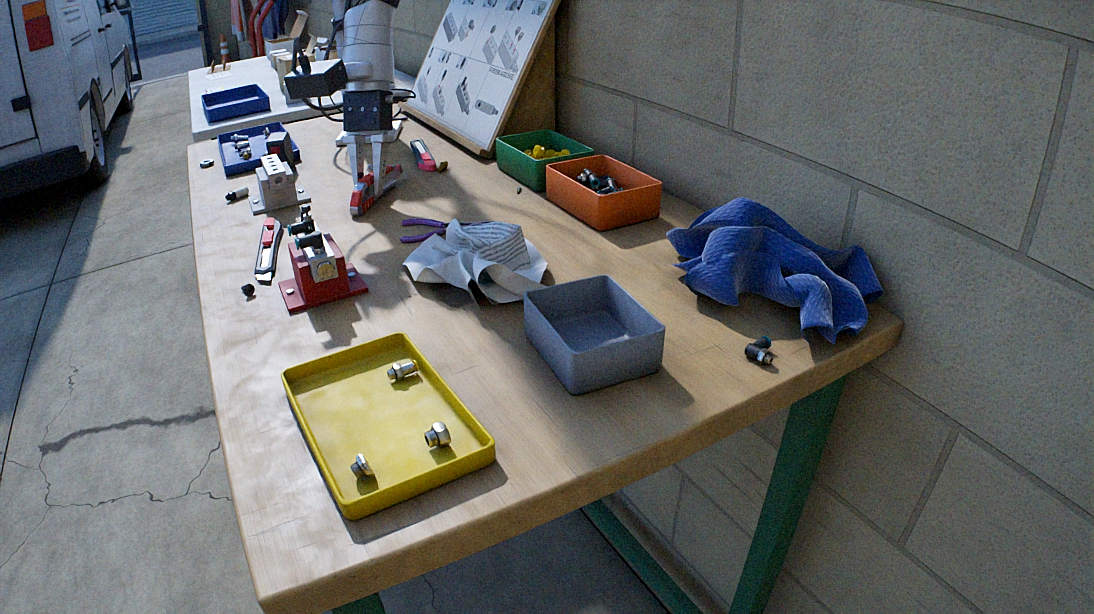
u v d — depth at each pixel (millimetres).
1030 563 544
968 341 575
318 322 639
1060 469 502
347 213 883
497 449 486
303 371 546
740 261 636
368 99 854
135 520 1441
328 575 380
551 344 554
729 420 530
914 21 529
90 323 2265
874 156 621
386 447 481
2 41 2546
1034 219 482
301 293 678
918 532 679
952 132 533
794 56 672
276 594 364
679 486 1131
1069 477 494
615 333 616
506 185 966
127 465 1610
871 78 594
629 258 757
